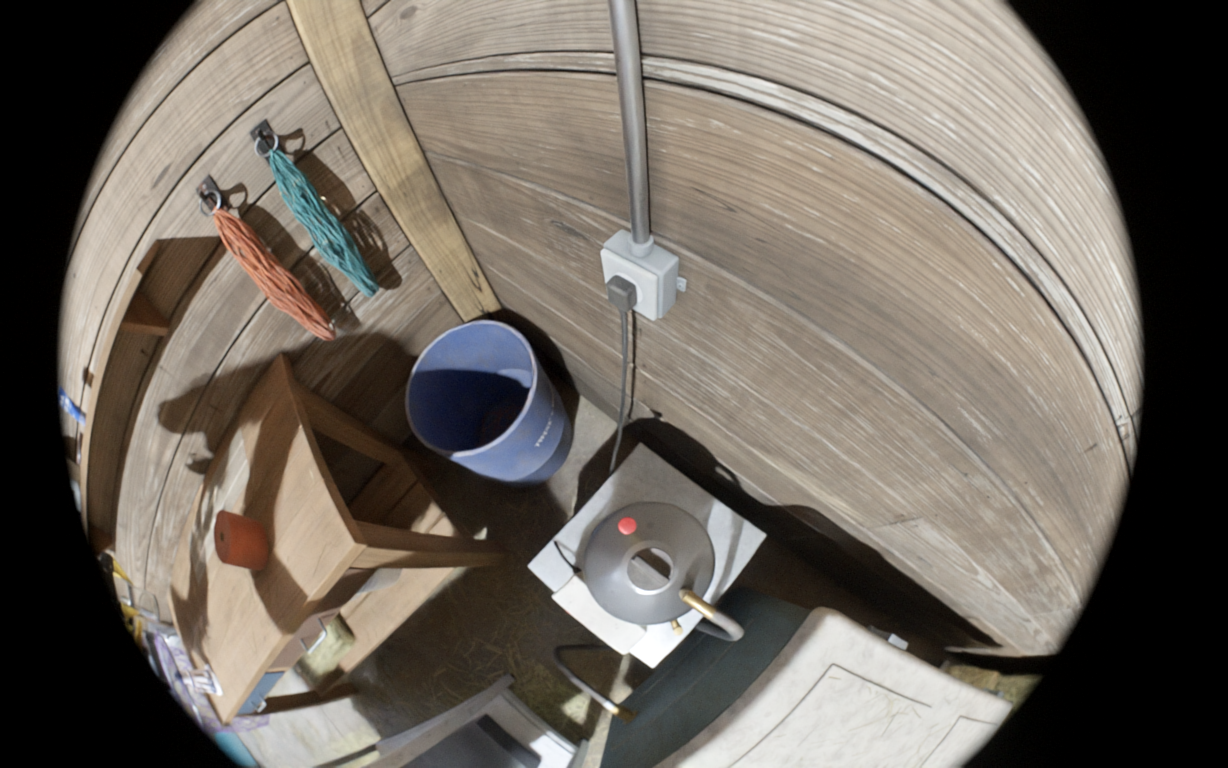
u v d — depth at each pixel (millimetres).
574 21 219
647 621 464
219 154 270
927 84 88
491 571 1117
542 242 637
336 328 757
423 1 257
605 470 1271
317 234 533
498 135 451
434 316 1031
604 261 441
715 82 205
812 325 333
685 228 367
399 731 695
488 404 1384
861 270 238
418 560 647
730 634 389
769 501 804
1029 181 62
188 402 405
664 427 959
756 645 466
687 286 444
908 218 171
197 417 439
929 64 76
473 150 532
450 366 1101
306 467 471
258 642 273
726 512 752
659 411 890
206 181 272
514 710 716
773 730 253
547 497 1243
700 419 740
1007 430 167
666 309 469
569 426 1297
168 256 257
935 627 514
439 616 1026
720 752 250
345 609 815
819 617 361
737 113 216
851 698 244
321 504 434
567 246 584
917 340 229
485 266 1020
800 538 843
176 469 377
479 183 620
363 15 314
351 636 747
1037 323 103
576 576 567
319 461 491
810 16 110
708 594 662
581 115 326
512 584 1088
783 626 445
